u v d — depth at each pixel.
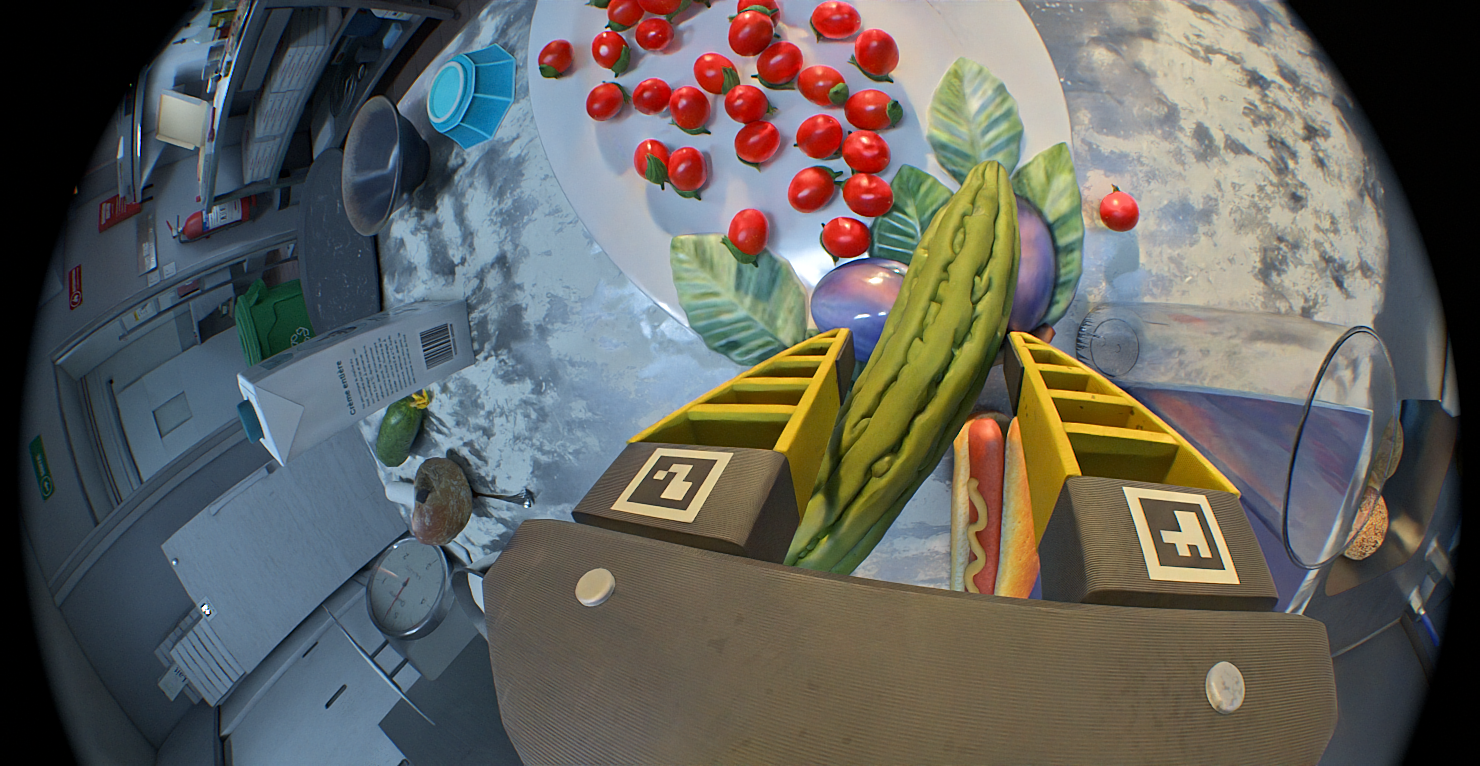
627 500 0.074
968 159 0.134
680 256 0.195
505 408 0.335
